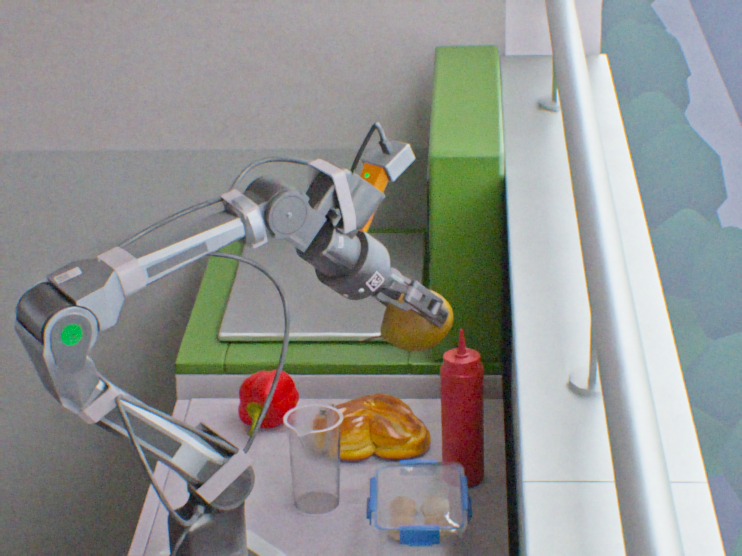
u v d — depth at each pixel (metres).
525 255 2.145
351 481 2.277
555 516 1.606
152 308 3.109
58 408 3.201
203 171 2.999
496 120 2.492
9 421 3.217
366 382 2.528
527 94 2.703
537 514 1.610
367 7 2.868
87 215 3.043
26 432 3.225
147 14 2.892
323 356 2.537
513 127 2.567
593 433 1.743
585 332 1.948
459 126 2.473
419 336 2.125
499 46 2.883
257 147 2.976
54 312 1.825
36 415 3.209
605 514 1.607
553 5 2.590
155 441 1.953
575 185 1.953
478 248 2.435
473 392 2.203
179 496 2.255
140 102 2.955
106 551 3.321
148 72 2.933
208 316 2.669
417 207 3.005
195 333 2.617
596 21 2.858
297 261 2.808
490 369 2.510
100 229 3.053
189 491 2.063
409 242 2.866
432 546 2.134
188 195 3.018
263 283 2.734
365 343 2.572
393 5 2.864
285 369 2.527
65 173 3.014
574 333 1.947
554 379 1.849
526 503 1.627
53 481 3.264
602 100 2.668
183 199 3.022
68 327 1.828
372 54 2.900
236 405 2.474
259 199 1.936
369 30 2.884
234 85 2.934
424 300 2.052
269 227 1.934
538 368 1.873
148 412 1.941
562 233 2.204
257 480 2.286
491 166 2.385
